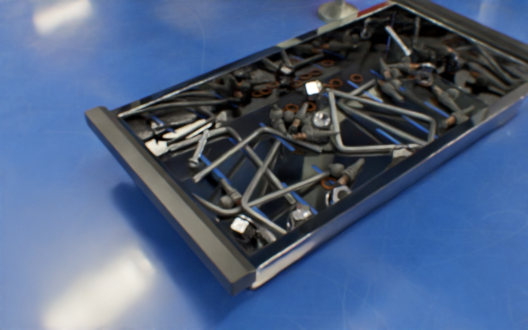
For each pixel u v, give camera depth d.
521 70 0.538
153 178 0.390
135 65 0.630
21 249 0.423
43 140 0.524
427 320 0.381
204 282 0.402
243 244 0.429
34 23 0.704
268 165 0.500
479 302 0.393
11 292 0.393
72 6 0.743
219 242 0.346
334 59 0.610
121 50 0.656
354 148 0.513
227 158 0.485
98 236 0.434
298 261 0.416
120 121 0.453
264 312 0.384
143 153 0.413
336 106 0.573
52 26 0.699
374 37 0.639
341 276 0.408
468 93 0.595
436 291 0.399
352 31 0.606
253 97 0.555
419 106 0.575
